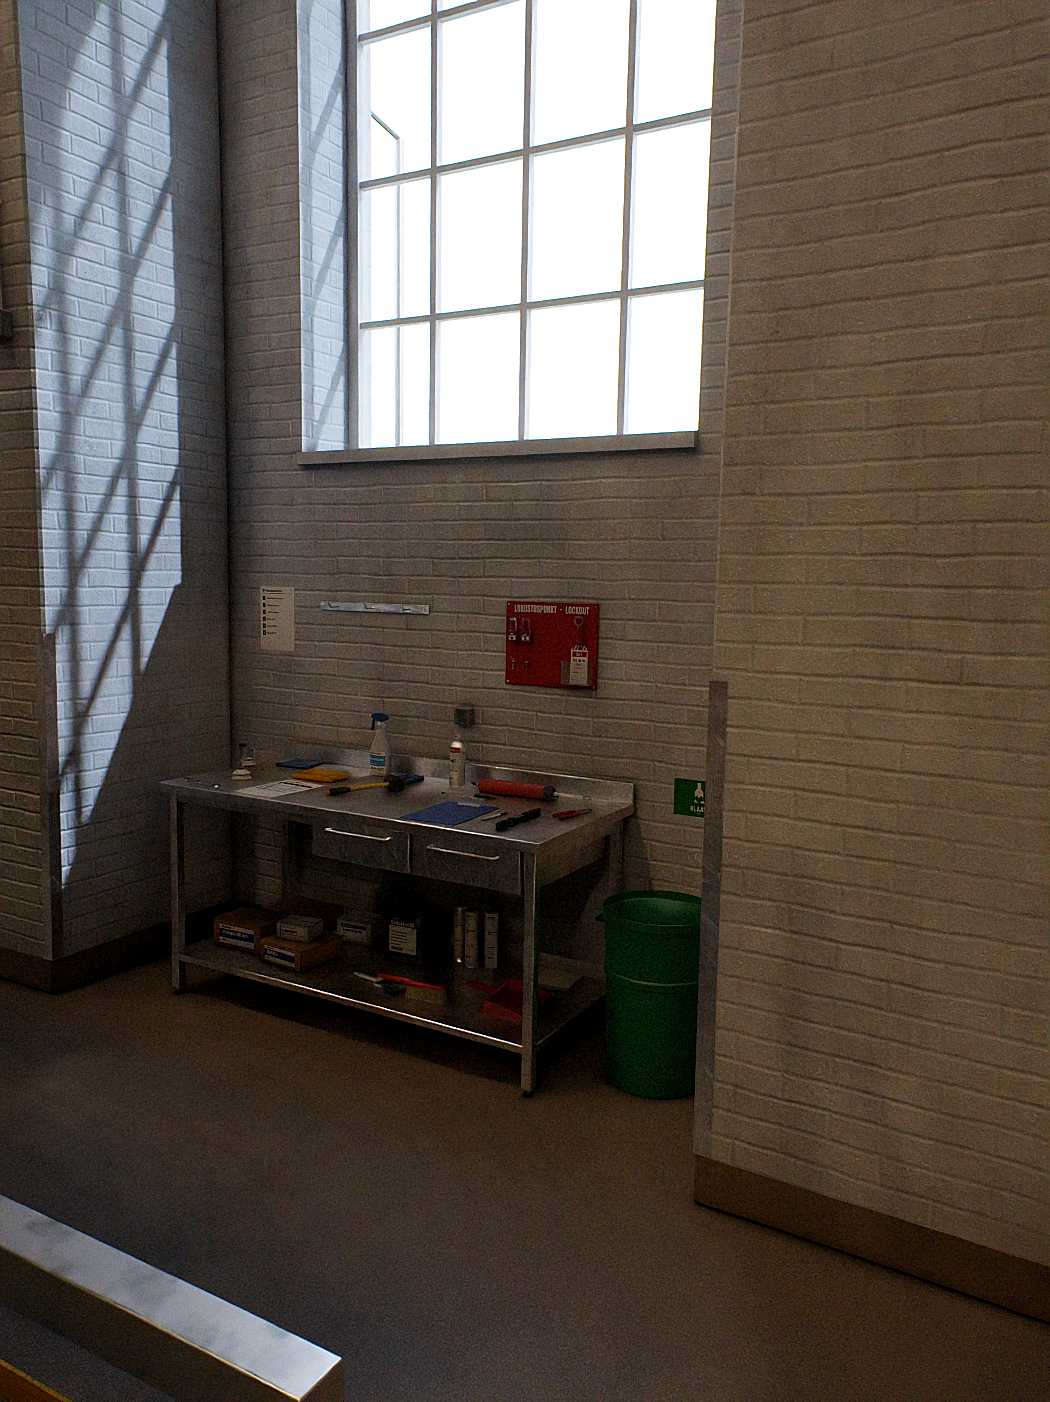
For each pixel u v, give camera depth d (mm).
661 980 3612
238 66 4836
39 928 4488
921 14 2518
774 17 2683
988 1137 2658
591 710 4229
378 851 3890
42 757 4380
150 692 4788
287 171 4752
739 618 2856
